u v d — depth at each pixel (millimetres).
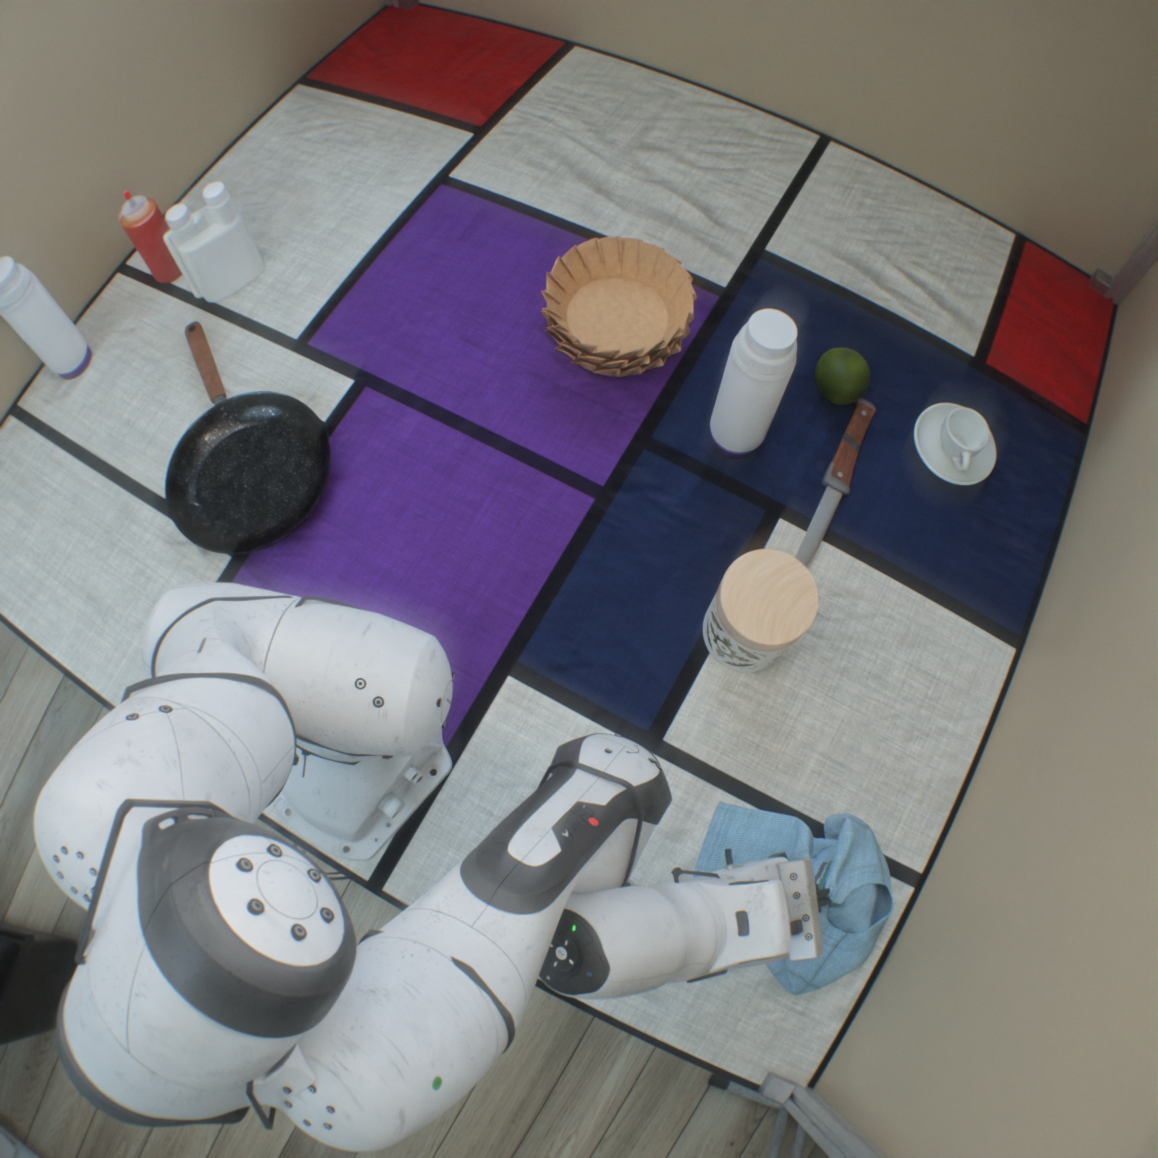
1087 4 773
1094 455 1051
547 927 528
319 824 904
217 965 311
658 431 1098
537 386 1116
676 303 1077
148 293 1170
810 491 1077
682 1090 1635
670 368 1124
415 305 1153
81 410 1114
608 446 1092
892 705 1001
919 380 1126
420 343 1135
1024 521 1069
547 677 1010
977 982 676
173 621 616
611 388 1115
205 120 1169
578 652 1019
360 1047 387
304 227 1198
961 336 1149
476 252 1179
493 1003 469
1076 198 1080
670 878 946
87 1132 1557
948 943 784
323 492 1043
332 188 1221
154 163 1127
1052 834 698
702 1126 1610
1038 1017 546
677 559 1050
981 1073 572
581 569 1046
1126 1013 443
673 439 1095
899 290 1169
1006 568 1050
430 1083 402
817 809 967
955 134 1114
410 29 1342
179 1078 333
